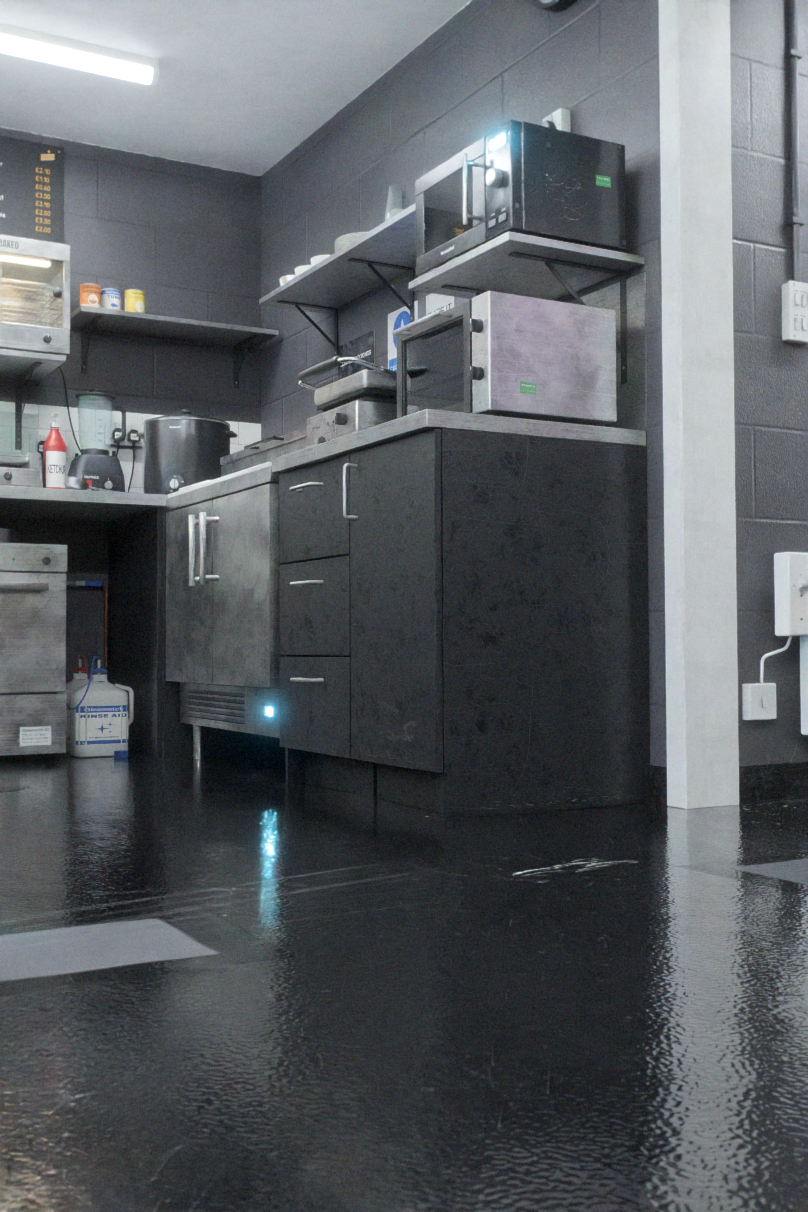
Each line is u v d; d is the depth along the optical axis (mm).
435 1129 1008
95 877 2112
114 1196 889
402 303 4193
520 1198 883
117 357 4946
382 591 3017
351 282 4283
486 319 2918
